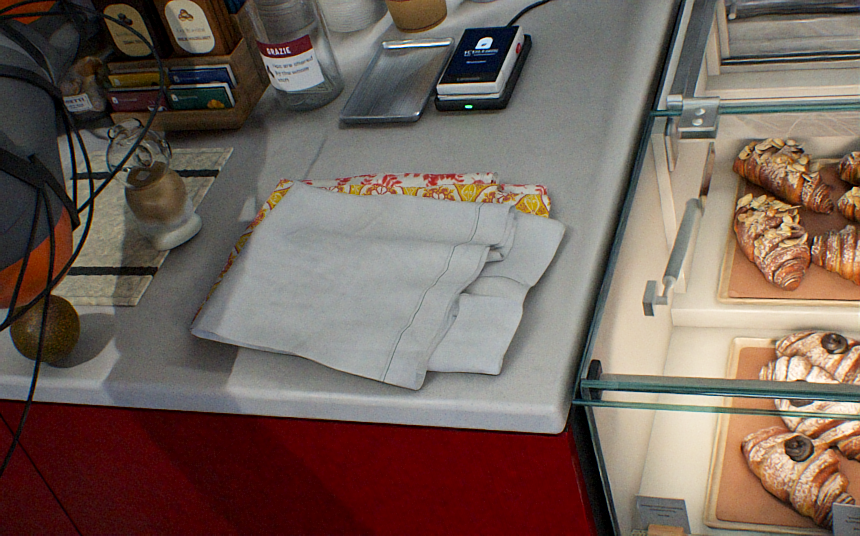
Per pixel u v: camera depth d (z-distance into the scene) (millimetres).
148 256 1451
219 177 1552
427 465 1251
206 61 1618
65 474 1463
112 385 1301
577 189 1364
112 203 1556
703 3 1569
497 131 1486
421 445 1231
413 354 1190
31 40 1299
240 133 1620
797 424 1328
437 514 1304
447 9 1743
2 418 1418
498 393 1159
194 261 1429
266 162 1553
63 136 1724
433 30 1707
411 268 1283
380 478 1289
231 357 1286
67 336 1306
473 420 1168
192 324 1288
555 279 1261
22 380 1342
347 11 1741
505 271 1246
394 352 1200
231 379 1261
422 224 1340
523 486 1230
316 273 1314
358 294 1275
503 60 1537
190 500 1424
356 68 1678
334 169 1505
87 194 1586
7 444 1453
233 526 1436
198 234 1468
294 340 1252
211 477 1378
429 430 1211
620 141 1413
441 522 1312
